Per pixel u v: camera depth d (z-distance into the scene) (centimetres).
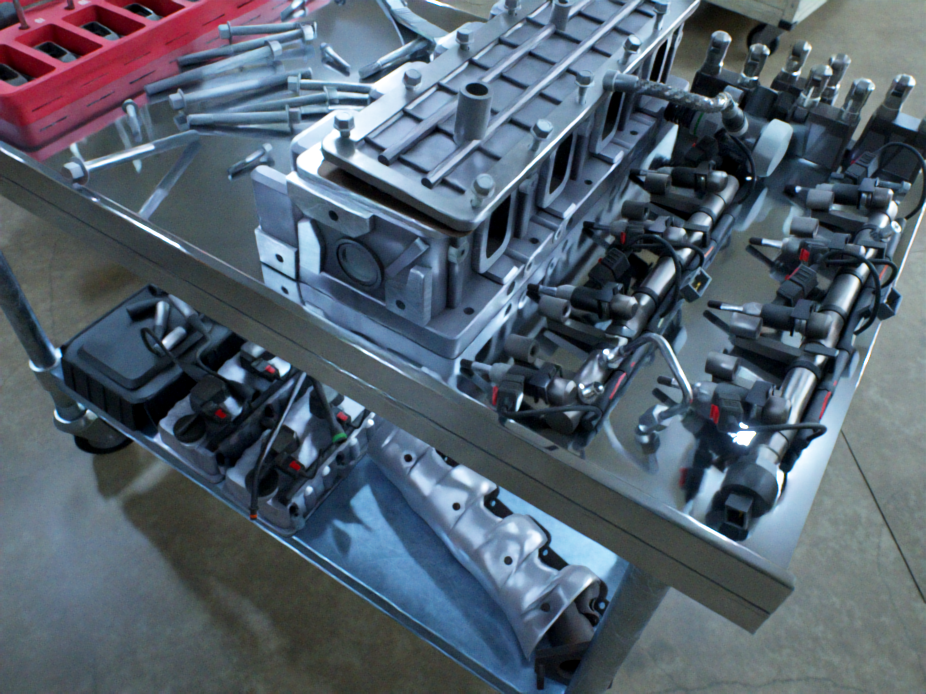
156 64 91.3
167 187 75.9
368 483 123.5
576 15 75.9
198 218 73.0
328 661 133.6
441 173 56.6
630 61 70.7
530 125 62.4
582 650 97.1
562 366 63.1
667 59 86.3
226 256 69.7
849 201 77.3
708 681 135.0
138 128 81.4
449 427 57.6
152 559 144.2
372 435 126.8
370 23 101.4
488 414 54.4
